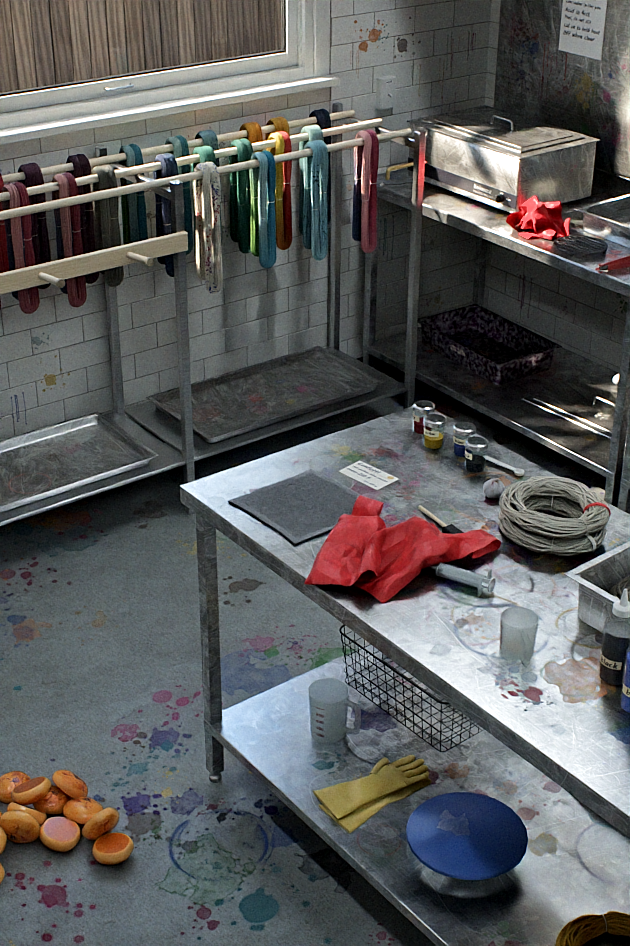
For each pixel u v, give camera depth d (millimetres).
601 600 2745
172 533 4820
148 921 3292
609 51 5139
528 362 5452
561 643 2751
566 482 3146
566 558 3024
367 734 3585
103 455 4852
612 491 4842
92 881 3401
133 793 3675
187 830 3557
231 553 4711
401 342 5774
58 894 3362
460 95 5639
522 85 5536
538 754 2476
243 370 5402
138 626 4336
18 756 3799
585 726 2529
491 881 3143
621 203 4981
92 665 4159
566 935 2953
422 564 2923
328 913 3319
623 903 3089
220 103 4880
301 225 5069
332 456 3421
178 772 3749
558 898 3100
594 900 3096
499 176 5003
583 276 4610
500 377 5402
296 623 4358
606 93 5207
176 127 4885
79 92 4647
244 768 3765
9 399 4905
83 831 3472
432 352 5688
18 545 4743
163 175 4567
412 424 3577
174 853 3486
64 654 4206
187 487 3280
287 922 3293
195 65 4890
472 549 2987
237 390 5317
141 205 4751
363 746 3544
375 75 5333
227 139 4883
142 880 3406
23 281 4135
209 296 5263
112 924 3283
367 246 5016
